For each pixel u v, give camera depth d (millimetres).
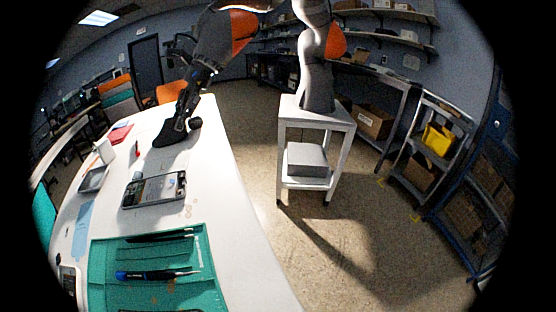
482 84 360
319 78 676
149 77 3461
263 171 1382
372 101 1800
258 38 4062
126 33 2098
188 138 394
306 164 967
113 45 2065
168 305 104
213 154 338
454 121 534
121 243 150
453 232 601
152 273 123
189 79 316
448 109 674
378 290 573
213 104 605
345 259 775
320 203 1121
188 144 371
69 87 1617
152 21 2333
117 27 1710
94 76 2126
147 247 159
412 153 1423
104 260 113
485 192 368
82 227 138
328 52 590
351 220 992
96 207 187
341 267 737
